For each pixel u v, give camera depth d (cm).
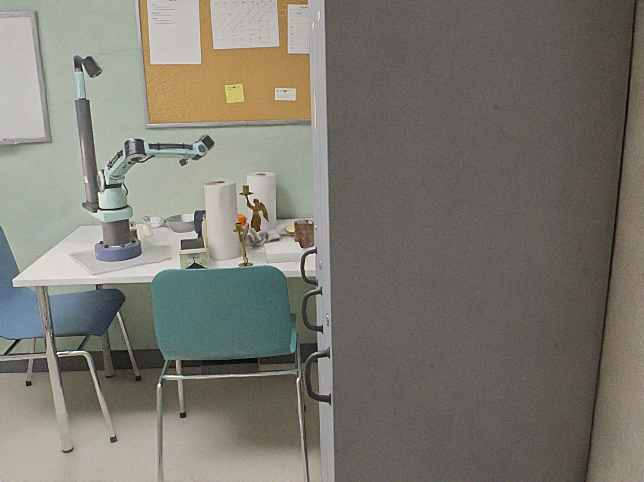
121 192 228.3
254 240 251.3
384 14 88.1
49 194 283.1
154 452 240.3
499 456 108.6
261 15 265.1
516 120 92.9
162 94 272.2
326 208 101.4
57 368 231.5
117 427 257.5
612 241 98.8
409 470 108.6
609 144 94.5
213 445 244.2
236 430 254.0
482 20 88.9
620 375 98.4
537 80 91.5
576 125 93.5
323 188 110.6
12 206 283.8
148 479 224.4
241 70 271.0
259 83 272.8
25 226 286.5
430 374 103.7
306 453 216.7
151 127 275.3
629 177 93.8
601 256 99.3
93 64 221.7
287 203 288.9
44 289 222.8
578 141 94.2
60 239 288.9
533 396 105.7
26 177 280.5
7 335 238.2
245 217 277.9
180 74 270.3
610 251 99.2
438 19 88.6
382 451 107.3
